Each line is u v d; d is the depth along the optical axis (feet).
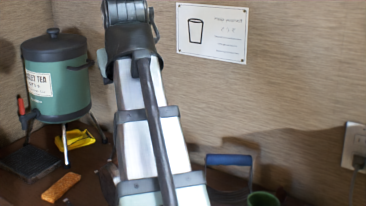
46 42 3.560
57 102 3.605
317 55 2.737
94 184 3.405
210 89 3.383
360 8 2.490
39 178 3.491
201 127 3.559
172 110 1.429
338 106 2.741
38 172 3.499
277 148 3.131
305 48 2.776
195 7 3.250
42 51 3.436
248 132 3.260
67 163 3.668
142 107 1.462
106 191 3.053
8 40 4.030
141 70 1.393
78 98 3.702
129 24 1.715
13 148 4.072
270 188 3.273
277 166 3.175
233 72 3.195
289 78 2.910
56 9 4.407
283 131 3.057
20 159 3.837
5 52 4.022
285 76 2.926
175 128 1.393
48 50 3.434
